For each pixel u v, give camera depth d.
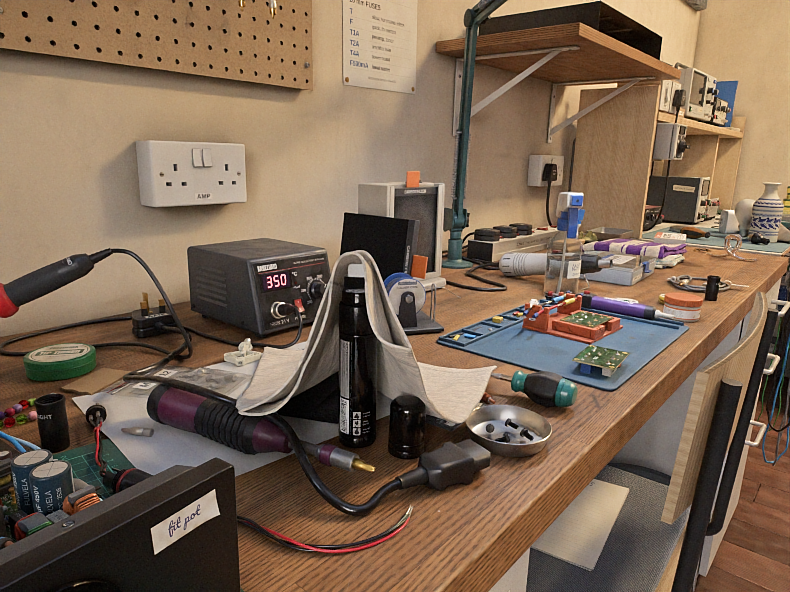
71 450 0.417
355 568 0.309
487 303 0.880
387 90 1.109
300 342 0.677
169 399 0.447
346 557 0.318
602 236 1.522
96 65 0.703
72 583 0.197
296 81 0.911
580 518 0.794
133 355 0.621
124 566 0.216
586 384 0.568
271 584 0.296
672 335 0.730
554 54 1.121
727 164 2.605
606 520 0.790
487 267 1.145
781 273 1.318
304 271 0.727
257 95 0.886
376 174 1.127
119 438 0.436
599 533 0.762
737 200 2.643
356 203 1.097
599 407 0.519
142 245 0.787
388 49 1.089
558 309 0.810
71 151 0.698
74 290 0.729
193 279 0.751
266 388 0.494
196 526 0.242
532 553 0.724
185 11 0.753
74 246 0.720
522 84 1.499
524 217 1.638
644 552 0.731
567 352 0.655
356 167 1.080
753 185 2.592
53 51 0.645
